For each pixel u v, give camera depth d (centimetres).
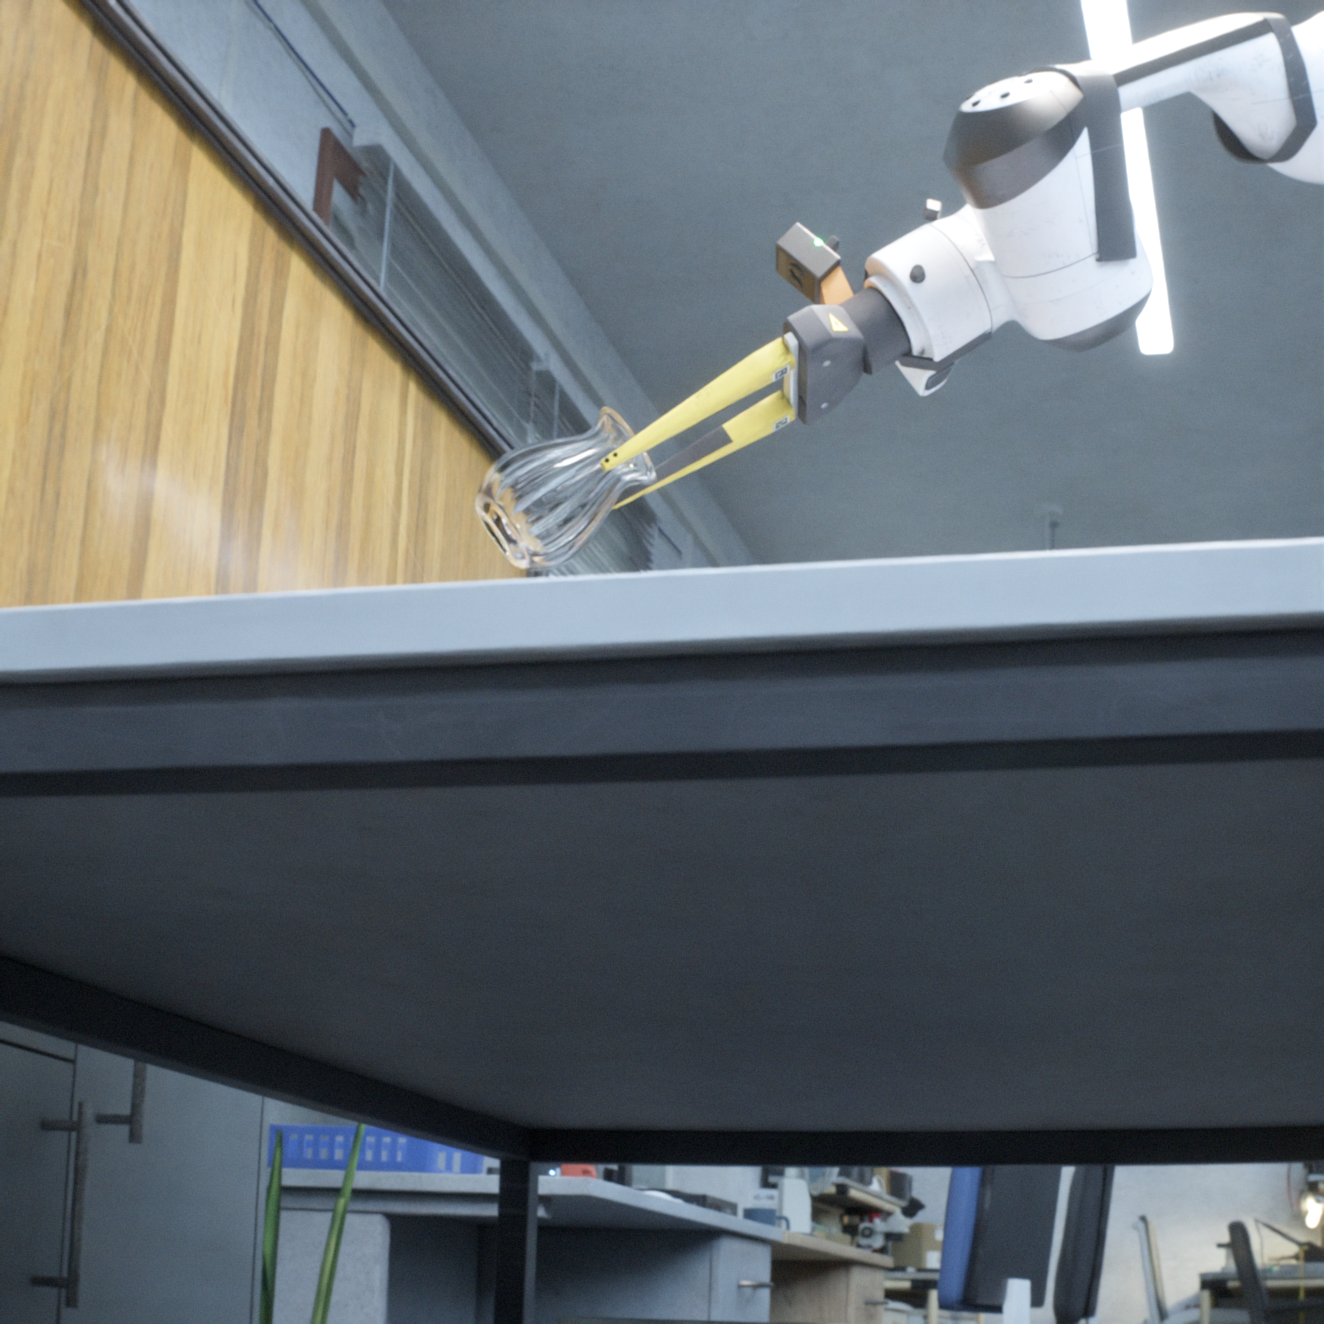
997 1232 328.2
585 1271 405.6
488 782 76.1
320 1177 329.8
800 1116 211.0
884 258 158.7
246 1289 225.0
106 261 162.8
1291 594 67.5
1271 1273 677.2
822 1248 478.6
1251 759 70.2
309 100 400.9
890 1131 223.1
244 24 374.4
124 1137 202.5
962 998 139.5
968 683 70.3
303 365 196.3
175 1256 210.6
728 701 72.0
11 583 149.1
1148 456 645.3
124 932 127.6
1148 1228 712.5
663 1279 402.0
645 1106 206.5
